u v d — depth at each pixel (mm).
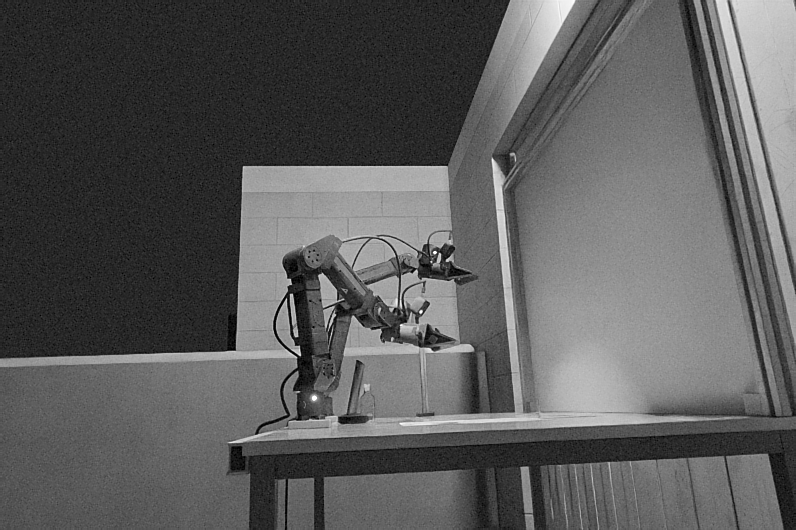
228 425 2679
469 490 2692
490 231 2736
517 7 2232
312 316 1188
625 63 1283
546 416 1273
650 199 1187
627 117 1278
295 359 2790
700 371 1026
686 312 1066
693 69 970
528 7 2096
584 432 751
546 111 2199
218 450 2645
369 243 3720
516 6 2245
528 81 2112
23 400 2632
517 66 2246
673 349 1111
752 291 837
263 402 2721
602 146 1407
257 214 3708
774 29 1007
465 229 3341
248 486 2614
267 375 2757
